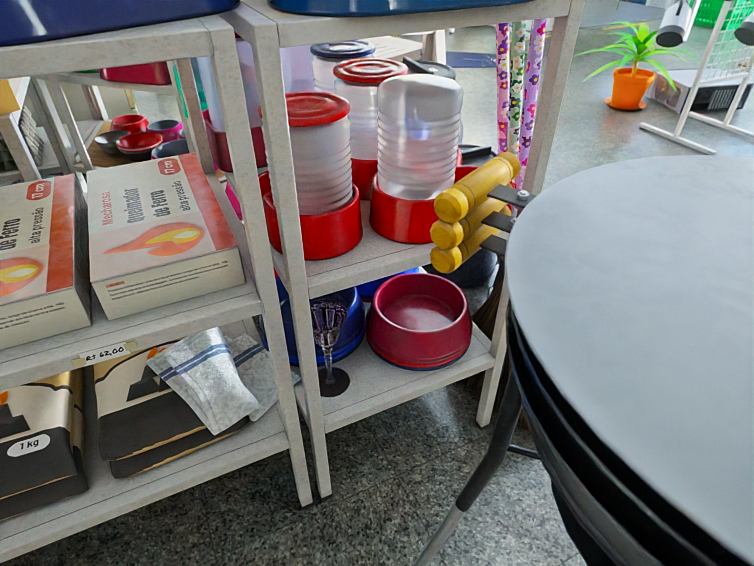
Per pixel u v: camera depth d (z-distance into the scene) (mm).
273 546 1013
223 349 963
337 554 1000
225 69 510
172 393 873
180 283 684
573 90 3393
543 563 984
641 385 248
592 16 4299
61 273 640
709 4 5305
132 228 727
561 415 274
